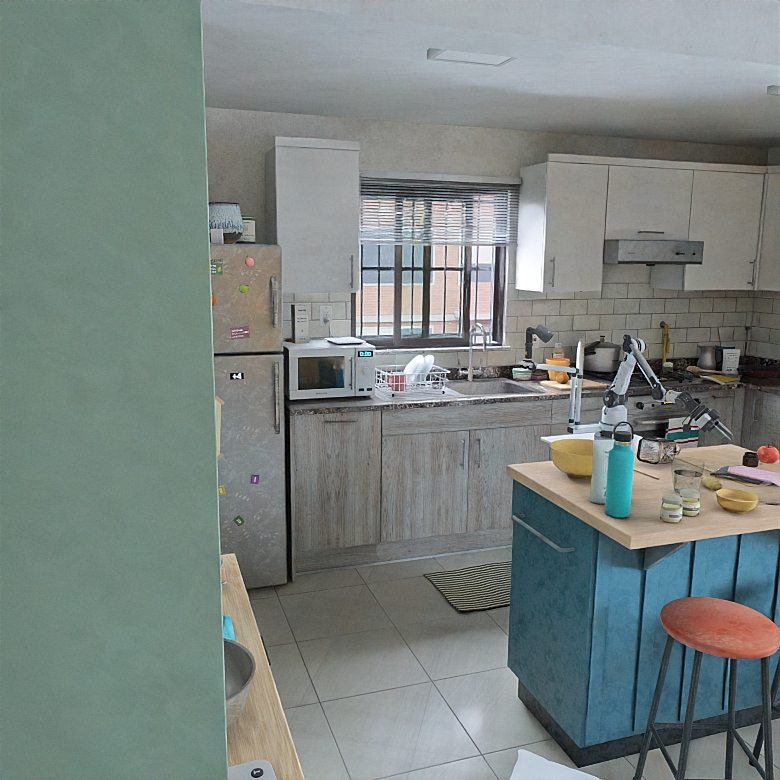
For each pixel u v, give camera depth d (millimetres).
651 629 2339
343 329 4203
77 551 564
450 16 1813
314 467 3669
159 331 556
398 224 4162
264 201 3936
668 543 2051
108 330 544
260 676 1322
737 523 2122
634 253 4184
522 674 2688
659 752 2474
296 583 3715
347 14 1734
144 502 574
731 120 3972
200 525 592
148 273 546
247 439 3422
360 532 3814
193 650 609
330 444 3675
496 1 1844
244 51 2715
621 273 4740
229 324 3302
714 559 2385
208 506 591
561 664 2422
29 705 573
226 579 1714
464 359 4485
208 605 606
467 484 3970
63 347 536
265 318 3350
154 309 552
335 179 3700
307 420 3614
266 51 2712
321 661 3005
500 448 3998
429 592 3631
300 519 3694
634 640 2335
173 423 571
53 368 536
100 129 519
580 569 2285
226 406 3363
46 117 507
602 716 2347
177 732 617
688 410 2757
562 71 2960
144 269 544
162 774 619
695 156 4767
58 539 558
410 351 4323
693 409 2741
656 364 4924
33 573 557
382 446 3769
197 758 627
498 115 3898
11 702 568
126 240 537
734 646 1936
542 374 4496
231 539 3481
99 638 582
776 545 2464
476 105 3645
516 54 2060
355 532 3805
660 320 4904
